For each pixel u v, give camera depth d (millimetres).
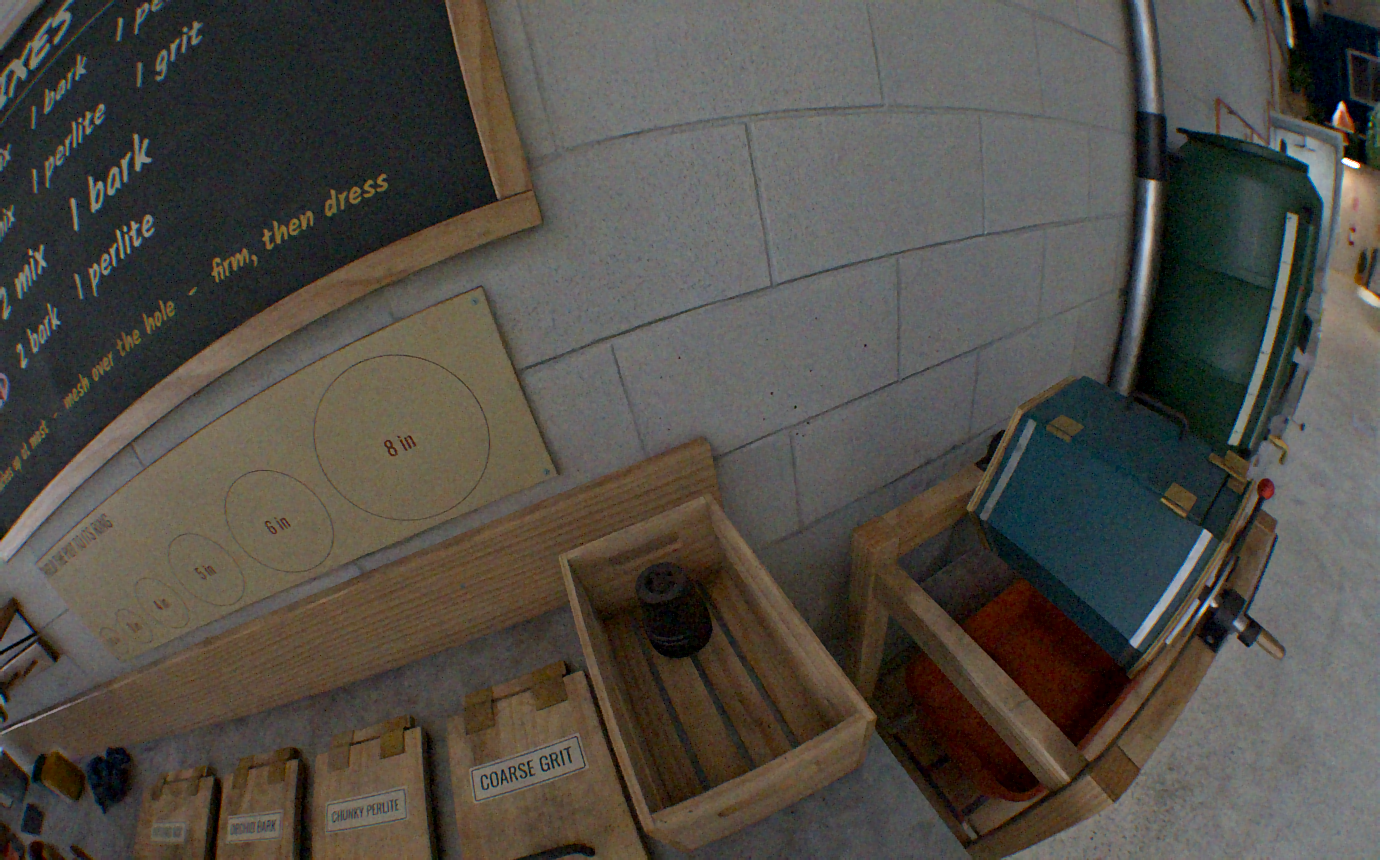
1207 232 631
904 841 311
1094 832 699
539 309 462
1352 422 1179
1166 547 349
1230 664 836
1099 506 430
